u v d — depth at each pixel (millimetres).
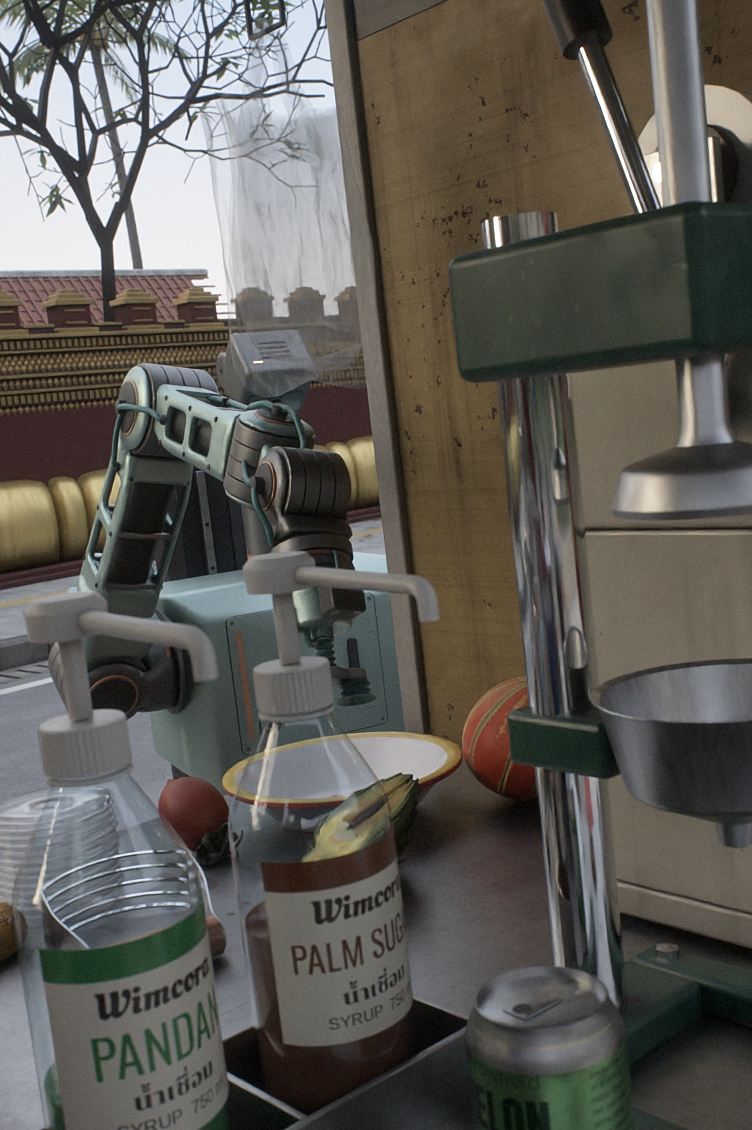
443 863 1009
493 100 1176
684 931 836
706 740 546
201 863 1060
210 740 1546
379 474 1369
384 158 1294
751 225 554
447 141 1227
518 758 676
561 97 1118
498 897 928
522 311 606
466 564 1306
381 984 586
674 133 555
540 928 865
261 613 1555
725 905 792
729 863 784
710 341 539
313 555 1038
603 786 669
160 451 1346
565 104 1116
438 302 1272
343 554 1055
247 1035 639
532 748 667
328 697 590
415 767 1199
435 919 900
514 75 1153
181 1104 515
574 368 594
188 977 518
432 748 1196
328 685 591
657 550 784
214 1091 531
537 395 635
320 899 571
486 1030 509
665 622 789
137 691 1505
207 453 1232
